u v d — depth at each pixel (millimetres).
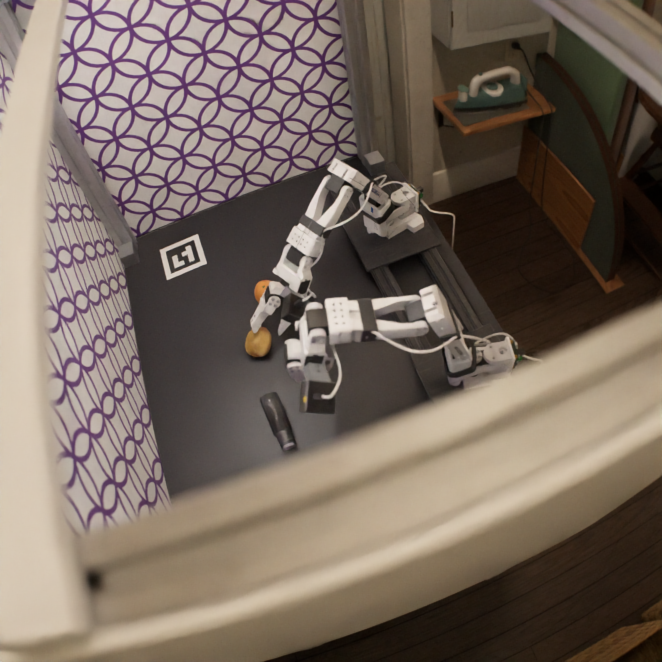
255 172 1222
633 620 1362
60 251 809
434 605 1513
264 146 1170
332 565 168
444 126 1925
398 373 987
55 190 864
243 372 1031
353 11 923
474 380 897
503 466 176
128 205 1164
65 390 660
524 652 1387
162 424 998
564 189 1982
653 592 1392
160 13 829
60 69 838
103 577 181
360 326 716
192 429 985
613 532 1523
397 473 189
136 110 979
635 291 1948
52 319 695
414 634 1475
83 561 176
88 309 863
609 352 190
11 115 315
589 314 1929
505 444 188
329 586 165
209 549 184
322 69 1050
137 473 812
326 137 1206
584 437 176
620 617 1377
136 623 164
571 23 367
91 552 178
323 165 1274
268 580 167
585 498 263
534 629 1419
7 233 249
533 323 1946
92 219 1056
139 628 162
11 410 194
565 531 517
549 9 385
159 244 1229
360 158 1273
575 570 1488
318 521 184
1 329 216
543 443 177
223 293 1130
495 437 190
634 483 380
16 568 161
